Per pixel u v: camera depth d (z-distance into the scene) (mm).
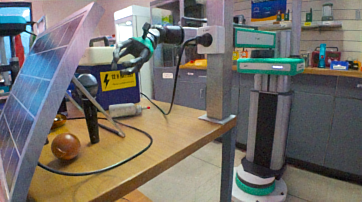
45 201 258
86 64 707
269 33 1063
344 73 1200
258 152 1412
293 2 1008
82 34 269
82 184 304
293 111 1515
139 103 853
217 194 1345
